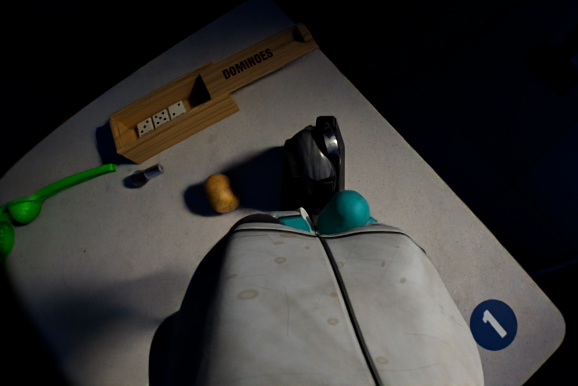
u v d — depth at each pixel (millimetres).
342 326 59
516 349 332
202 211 412
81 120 477
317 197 360
